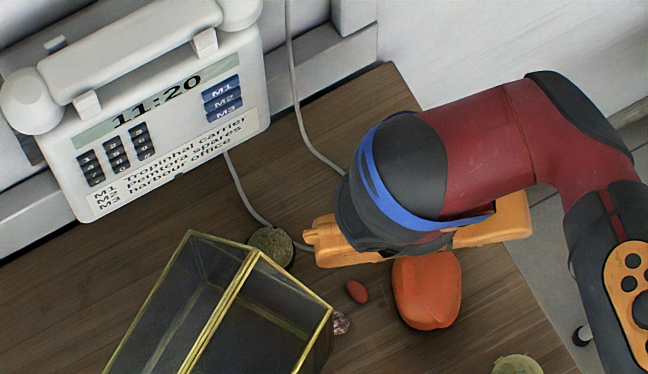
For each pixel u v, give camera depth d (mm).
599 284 1274
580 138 1320
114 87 1354
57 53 1322
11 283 1792
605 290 1270
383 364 1765
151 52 1323
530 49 2152
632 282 1255
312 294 1576
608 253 1275
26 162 1617
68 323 1779
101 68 1316
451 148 1336
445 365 1764
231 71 1411
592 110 1339
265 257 1541
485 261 1796
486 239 1522
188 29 1327
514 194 1527
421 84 2046
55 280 1792
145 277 1793
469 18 1920
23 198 1641
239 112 1508
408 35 1864
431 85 2070
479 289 1787
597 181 1302
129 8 1374
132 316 1781
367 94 1851
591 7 2128
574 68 2342
